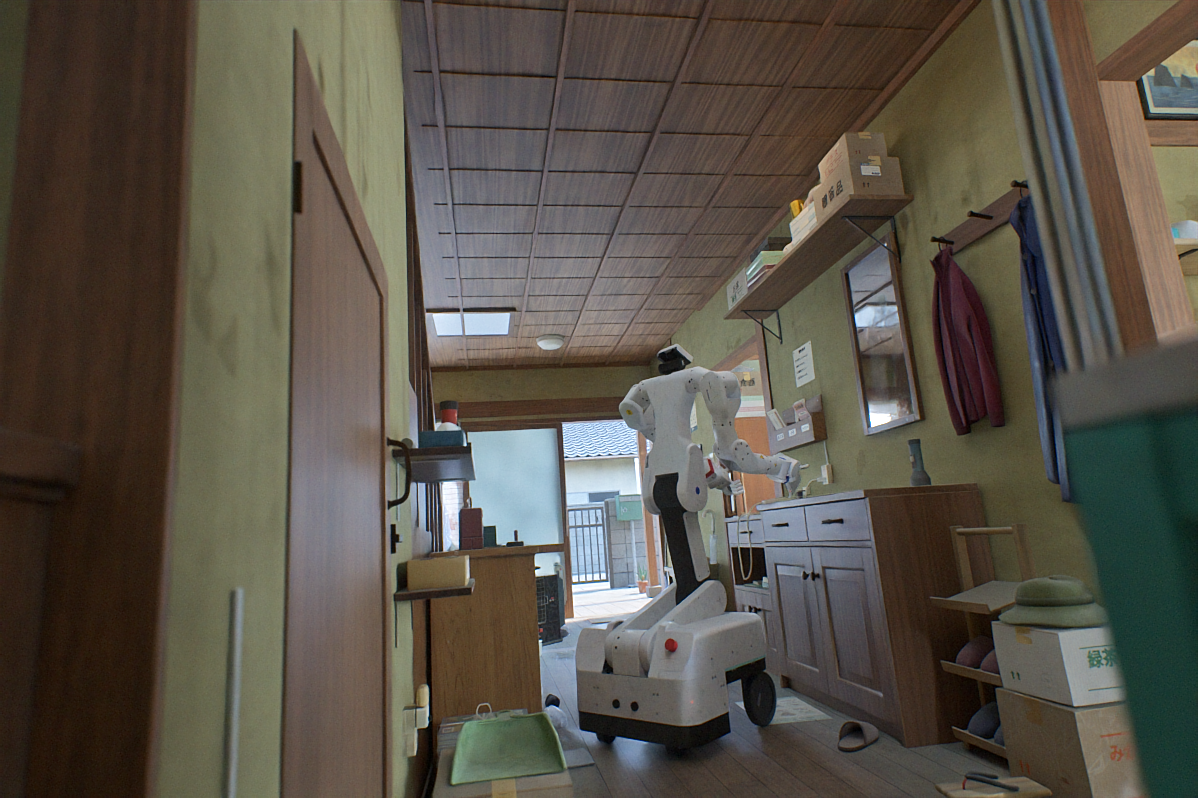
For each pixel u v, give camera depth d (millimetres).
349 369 1063
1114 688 1658
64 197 455
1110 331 597
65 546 413
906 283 2741
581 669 2451
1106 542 186
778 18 2367
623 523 9908
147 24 488
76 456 419
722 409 2642
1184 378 162
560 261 4267
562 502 6484
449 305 4898
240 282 574
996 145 2255
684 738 2149
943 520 2322
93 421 430
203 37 519
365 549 1146
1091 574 1965
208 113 521
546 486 6504
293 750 669
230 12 581
